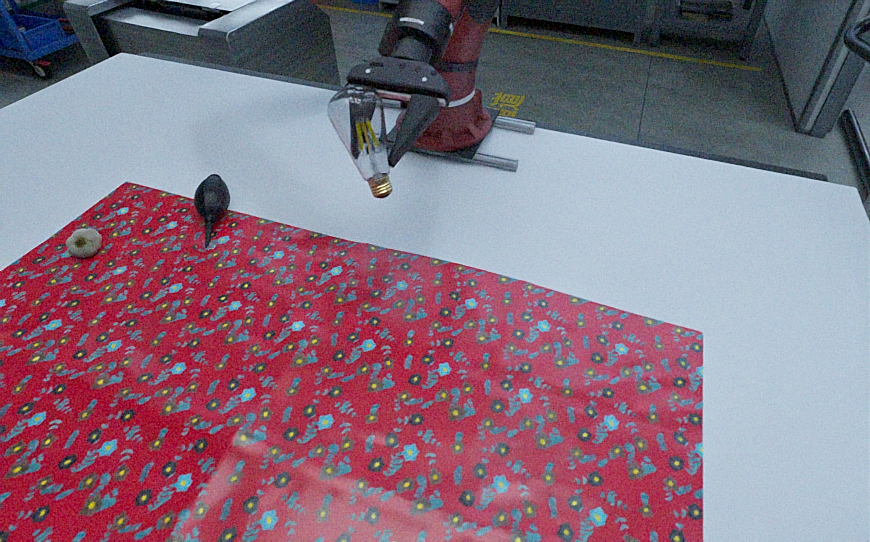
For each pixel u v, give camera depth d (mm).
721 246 895
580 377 693
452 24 699
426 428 635
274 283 810
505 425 640
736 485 589
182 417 633
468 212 953
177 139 1123
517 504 570
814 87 2396
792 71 2793
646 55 3195
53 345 713
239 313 763
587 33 3449
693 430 638
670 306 791
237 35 1573
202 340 726
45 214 926
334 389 673
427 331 746
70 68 2922
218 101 1255
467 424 640
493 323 760
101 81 1326
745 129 2539
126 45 1763
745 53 3134
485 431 632
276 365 697
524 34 3410
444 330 748
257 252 862
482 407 656
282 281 814
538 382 686
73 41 2880
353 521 553
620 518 560
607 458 610
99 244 844
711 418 652
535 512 563
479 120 1135
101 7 1730
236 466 592
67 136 1124
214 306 772
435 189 1004
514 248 883
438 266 846
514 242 894
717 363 714
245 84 1325
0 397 655
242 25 1583
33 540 534
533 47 3251
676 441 627
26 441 612
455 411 653
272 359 705
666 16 3208
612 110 2655
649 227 930
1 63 2954
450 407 657
